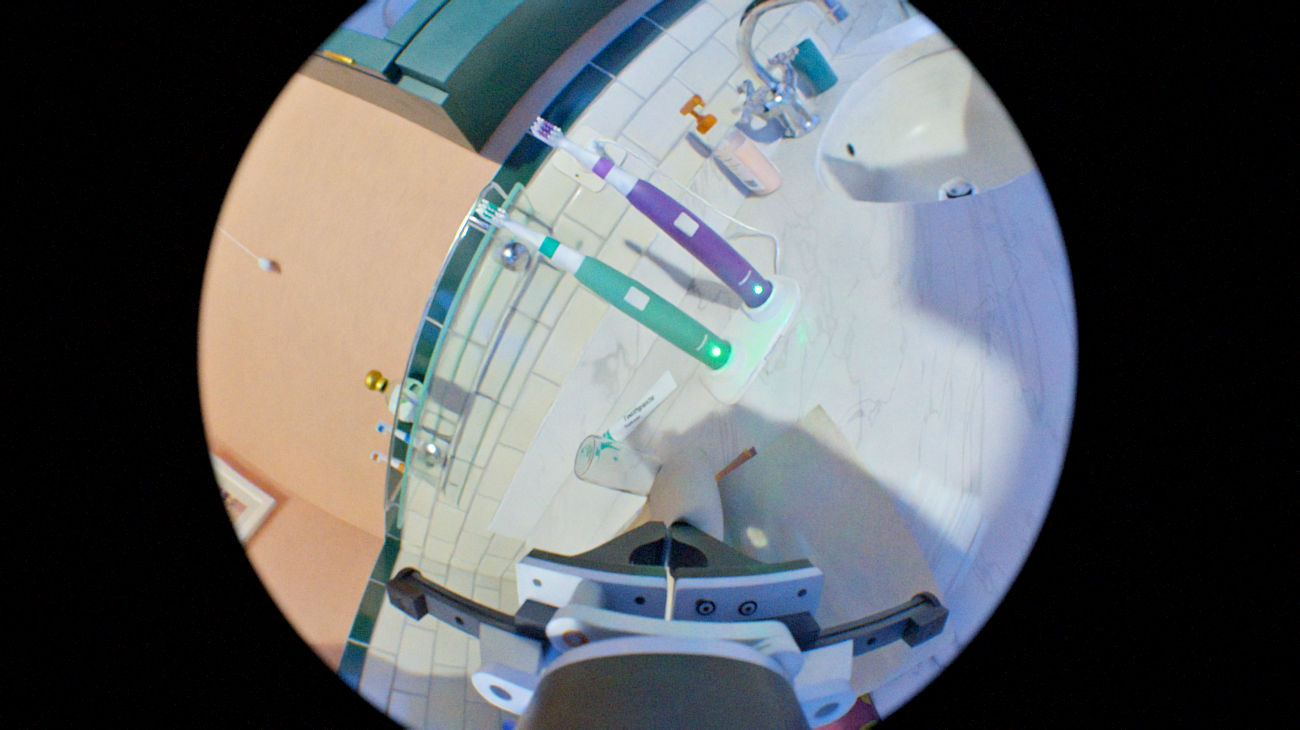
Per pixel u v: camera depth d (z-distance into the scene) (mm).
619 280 185
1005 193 63
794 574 51
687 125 334
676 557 97
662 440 292
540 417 427
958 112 154
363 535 384
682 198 354
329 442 318
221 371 171
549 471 442
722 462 210
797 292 207
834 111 256
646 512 237
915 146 246
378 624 241
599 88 279
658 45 269
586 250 364
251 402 222
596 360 400
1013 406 53
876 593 70
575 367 394
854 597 77
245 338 194
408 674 193
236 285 162
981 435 64
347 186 221
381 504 392
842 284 180
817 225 226
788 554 122
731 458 205
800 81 320
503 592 513
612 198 348
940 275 107
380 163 231
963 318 89
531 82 250
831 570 97
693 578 56
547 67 249
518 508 453
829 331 177
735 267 199
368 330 302
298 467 298
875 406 125
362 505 377
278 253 196
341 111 168
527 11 128
